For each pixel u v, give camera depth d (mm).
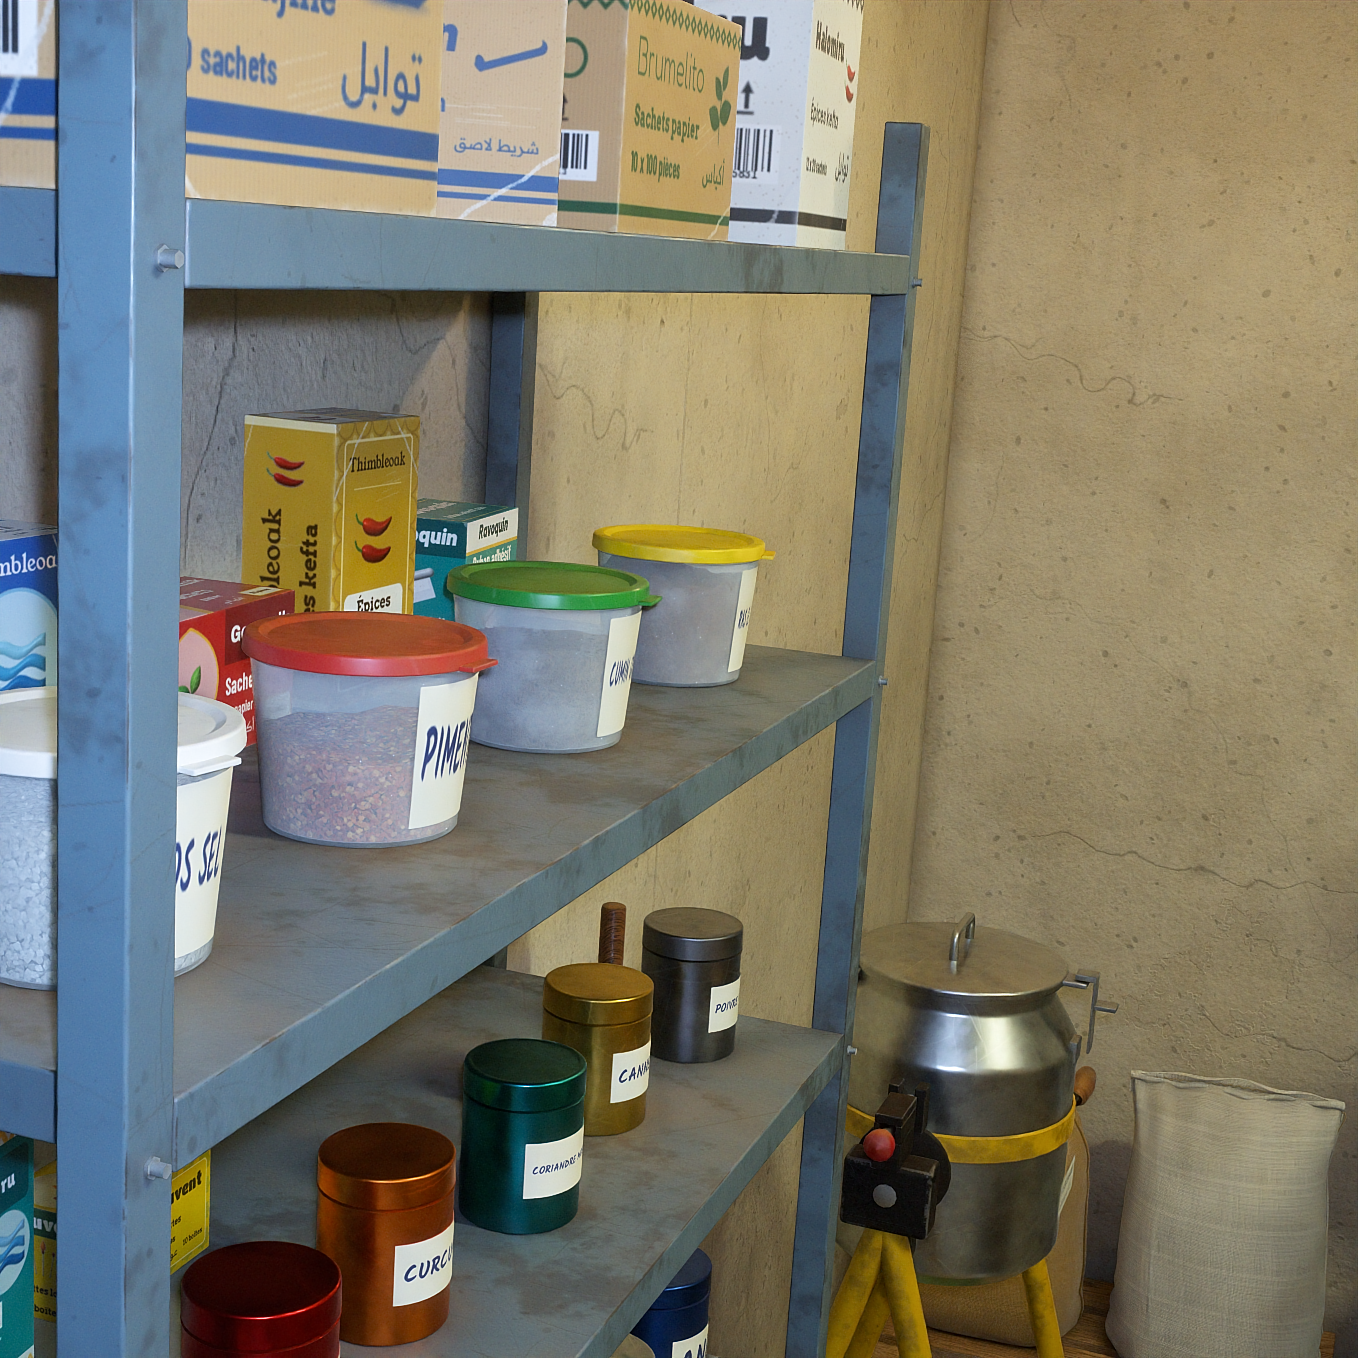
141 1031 722
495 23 997
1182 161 3254
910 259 1598
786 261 1302
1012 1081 2131
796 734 1467
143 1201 737
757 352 2424
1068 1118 2201
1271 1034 3444
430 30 893
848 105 1545
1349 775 3328
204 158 765
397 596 1424
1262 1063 3458
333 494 1329
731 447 2379
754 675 1570
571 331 1901
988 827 3552
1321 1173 3194
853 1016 1749
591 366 1956
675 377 2175
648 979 1523
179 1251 1267
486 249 898
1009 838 3542
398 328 1587
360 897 989
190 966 883
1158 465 3348
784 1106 1573
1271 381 3265
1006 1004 2144
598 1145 1482
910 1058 2136
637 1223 1368
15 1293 1124
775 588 2617
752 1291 2962
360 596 1377
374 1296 1189
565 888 1084
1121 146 3282
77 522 684
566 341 1893
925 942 2246
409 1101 1536
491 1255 1312
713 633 1506
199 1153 769
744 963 2705
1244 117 3212
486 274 901
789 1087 1608
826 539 2812
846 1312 2061
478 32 995
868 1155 1963
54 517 1218
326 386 1495
